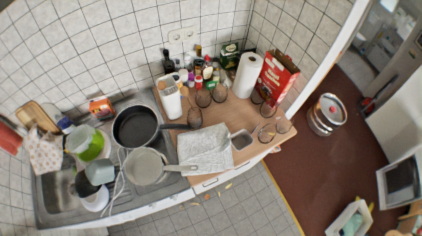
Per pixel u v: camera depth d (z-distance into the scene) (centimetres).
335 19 41.4
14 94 48.3
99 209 57.6
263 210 138.3
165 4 60.6
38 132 61.9
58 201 68.8
